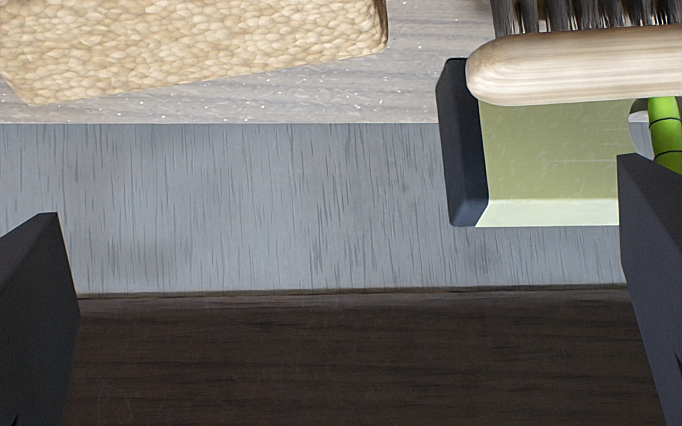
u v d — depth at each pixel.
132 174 0.668
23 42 0.538
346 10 0.535
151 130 0.676
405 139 0.690
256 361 0.649
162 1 0.523
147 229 0.661
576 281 0.680
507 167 0.629
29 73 0.556
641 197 0.144
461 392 0.656
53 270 0.153
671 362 0.142
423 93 0.665
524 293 0.674
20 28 0.531
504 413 0.656
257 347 0.651
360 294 0.664
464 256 0.677
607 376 0.667
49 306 0.151
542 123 0.637
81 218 0.659
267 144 0.681
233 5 0.528
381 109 0.674
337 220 0.674
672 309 0.138
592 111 0.642
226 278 0.659
